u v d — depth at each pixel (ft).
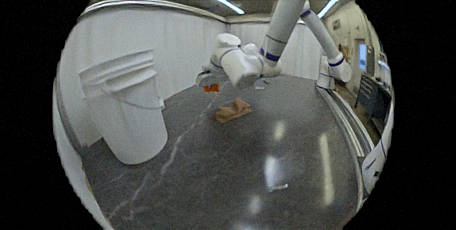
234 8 19.294
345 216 0.334
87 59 1.072
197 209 0.779
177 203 0.814
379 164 0.303
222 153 1.369
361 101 5.309
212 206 0.809
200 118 2.070
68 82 0.784
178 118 2.093
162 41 2.451
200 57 3.884
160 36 2.365
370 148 0.789
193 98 2.869
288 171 1.053
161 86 2.796
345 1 4.819
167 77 2.861
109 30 1.274
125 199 0.723
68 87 0.803
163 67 2.694
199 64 3.931
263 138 1.552
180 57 3.124
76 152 0.900
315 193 0.750
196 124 1.915
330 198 0.633
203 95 3.006
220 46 1.454
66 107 0.792
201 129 1.796
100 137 1.496
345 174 0.782
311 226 0.471
